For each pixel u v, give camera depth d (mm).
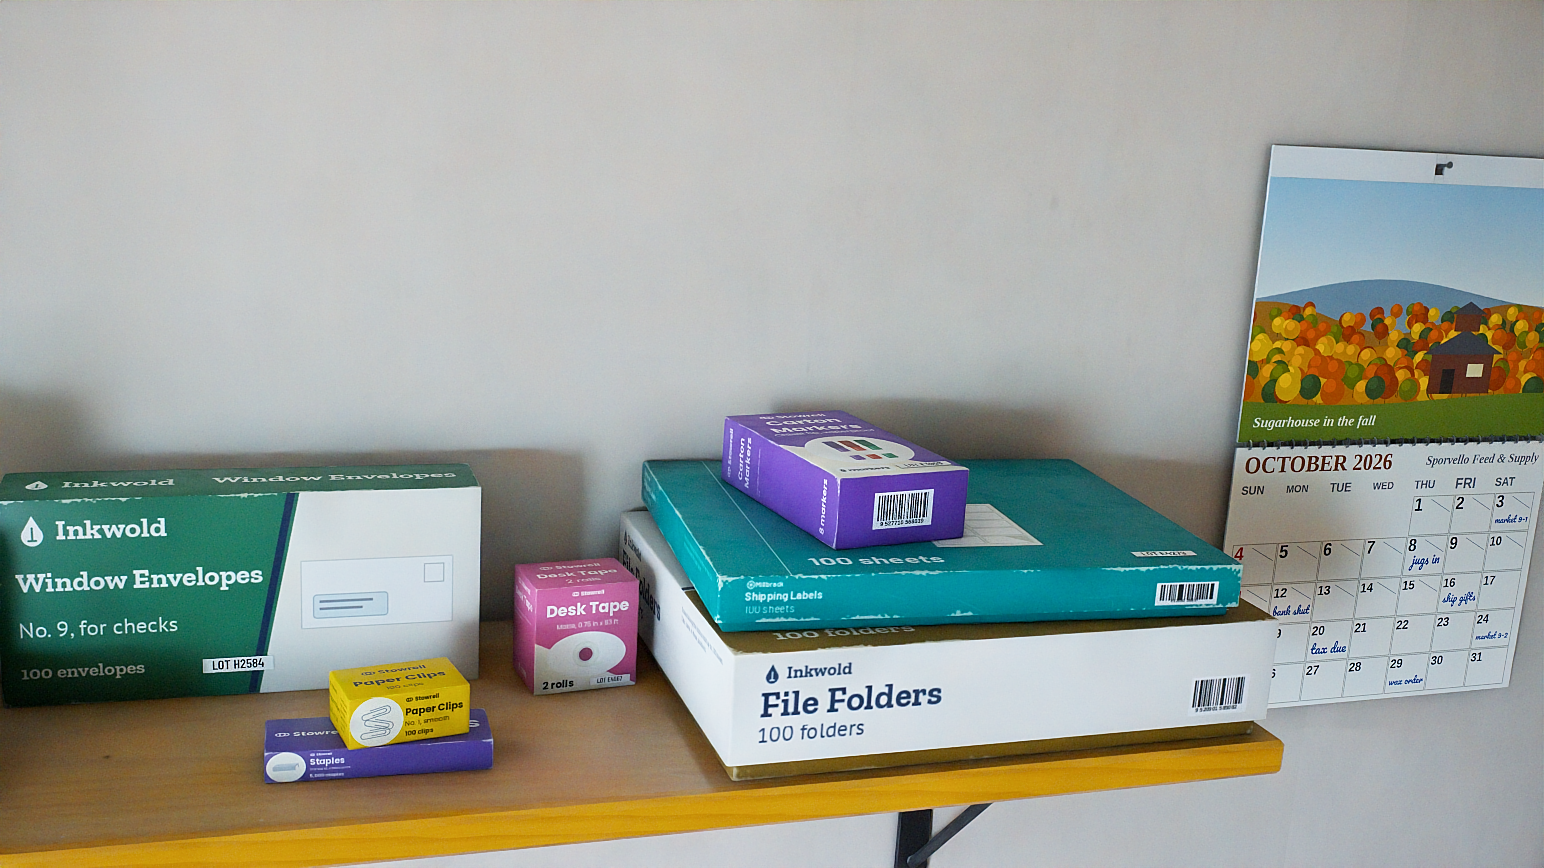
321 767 759
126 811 719
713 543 832
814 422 943
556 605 867
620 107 938
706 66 948
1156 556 855
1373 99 1097
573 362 966
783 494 881
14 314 862
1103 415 1090
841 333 1016
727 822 776
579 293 957
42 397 877
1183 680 850
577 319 960
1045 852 1162
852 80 978
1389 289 1128
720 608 784
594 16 921
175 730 805
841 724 792
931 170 1008
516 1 906
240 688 852
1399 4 1086
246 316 901
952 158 1011
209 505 824
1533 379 1187
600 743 821
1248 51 1058
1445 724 1254
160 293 883
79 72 844
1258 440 1123
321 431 929
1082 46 1020
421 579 868
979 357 1050
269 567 841
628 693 886
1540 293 1171
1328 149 1085
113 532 812
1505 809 1297
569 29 918
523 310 949
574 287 955
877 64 981
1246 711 869
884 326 1024
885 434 924
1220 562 851
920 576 806
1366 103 1096
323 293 911
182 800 733
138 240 873
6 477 831
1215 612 859
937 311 1033
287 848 710
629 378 979
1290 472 1137
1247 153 1076
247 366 907
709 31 944
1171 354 1095
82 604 815
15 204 850
